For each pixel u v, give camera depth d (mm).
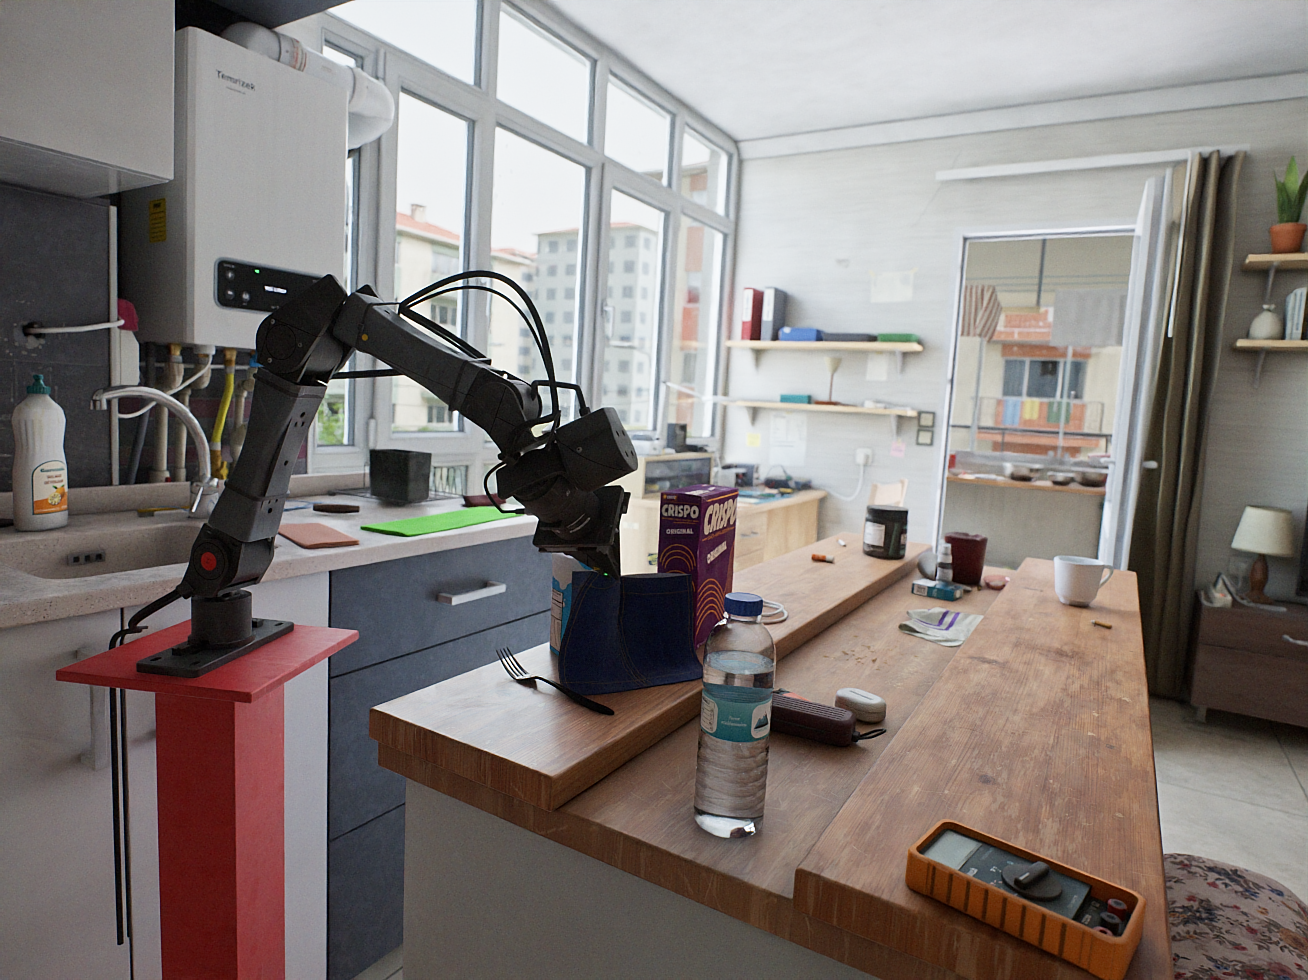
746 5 2794
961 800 681
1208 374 3212
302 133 1769
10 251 1343
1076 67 3114
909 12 2772
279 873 984
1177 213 3254
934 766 745
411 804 823
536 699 857
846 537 2084
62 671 822
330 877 1345
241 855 902
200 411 1931
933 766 745
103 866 1023
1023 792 701
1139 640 1227
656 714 836
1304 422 3119
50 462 1298
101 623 994
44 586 968
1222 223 3150
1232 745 2912
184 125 1570
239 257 1674
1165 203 2649
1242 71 3043
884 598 1566
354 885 1392
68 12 1114
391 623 1407
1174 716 3183
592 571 941
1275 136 3110
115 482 1524
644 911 674
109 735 1015
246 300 1694
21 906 944
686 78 3462
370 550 1326
